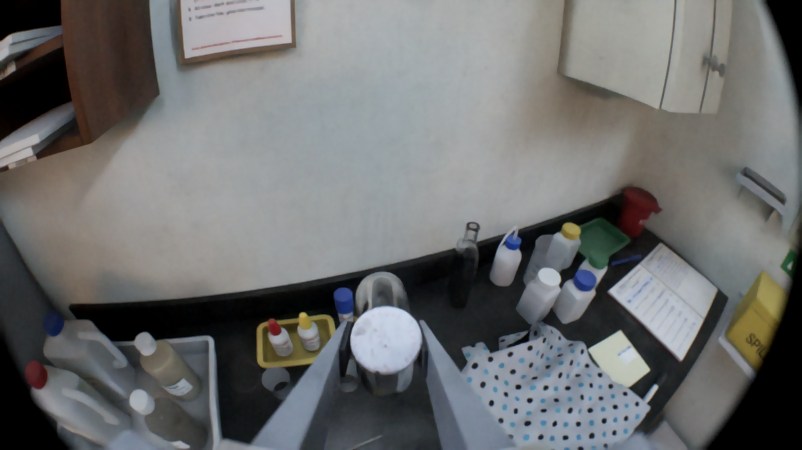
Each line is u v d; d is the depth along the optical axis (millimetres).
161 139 373
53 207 323
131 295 464
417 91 482
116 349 319
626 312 549
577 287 526
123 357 330
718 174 568
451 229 661
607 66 432
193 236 463
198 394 392
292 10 342
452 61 476
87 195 351
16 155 122
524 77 537
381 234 599
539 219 771
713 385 449
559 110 610
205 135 399
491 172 621
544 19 489
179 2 282
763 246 383
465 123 542
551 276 541
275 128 434
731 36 411
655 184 832
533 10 473
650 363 409
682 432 493
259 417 383
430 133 527
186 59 320
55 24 210
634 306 550
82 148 318
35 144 131
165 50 320
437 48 457
